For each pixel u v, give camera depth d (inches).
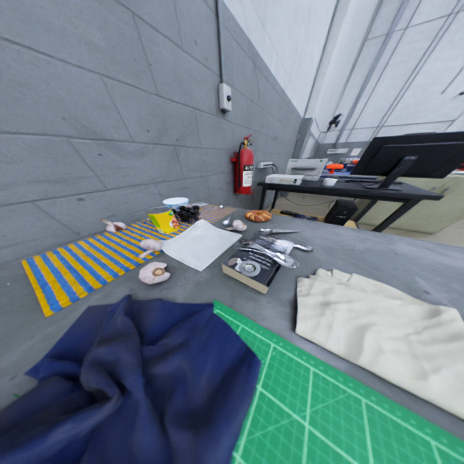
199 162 31.74
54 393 4.96
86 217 18.96
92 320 8.00
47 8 11.38
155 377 5.75
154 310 8.06
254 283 9.24
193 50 21.44
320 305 8.15
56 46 12.35
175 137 24.70
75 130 15.14
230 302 8.95
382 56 165.09
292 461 4.20
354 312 7.74
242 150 38.71
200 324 7.44
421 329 6.86
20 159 13.14
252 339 7.04
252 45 30.62
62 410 4.64
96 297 9.39
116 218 22.13
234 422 4.49
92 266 11.97
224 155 38.20
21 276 11.18
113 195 20.52
